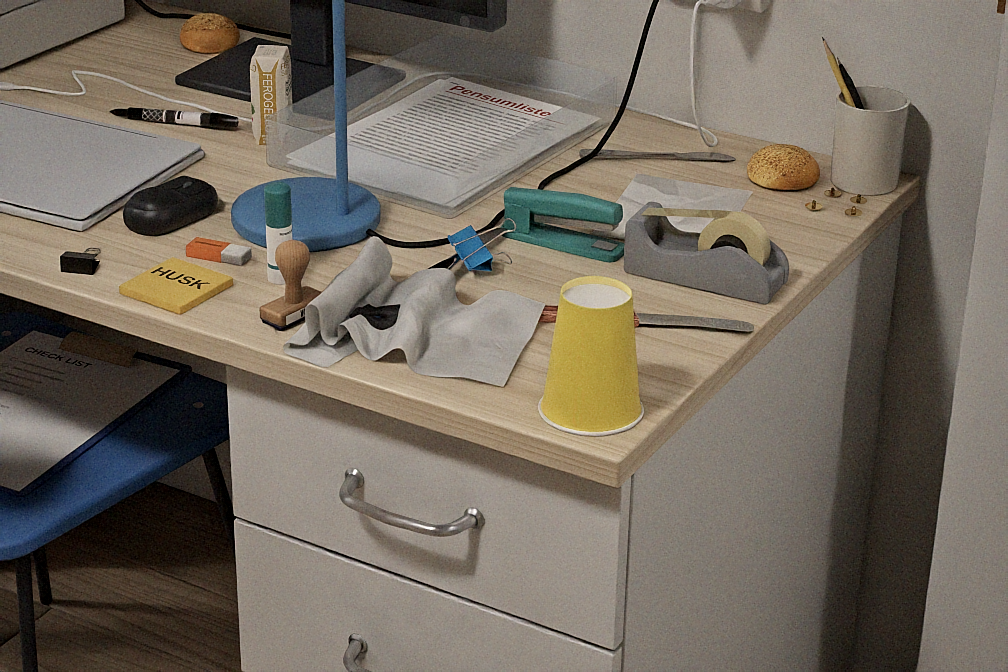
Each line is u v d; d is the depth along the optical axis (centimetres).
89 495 220.5
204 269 200.5
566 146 231.2
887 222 219.6
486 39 248.1
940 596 224.6
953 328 231.8
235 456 200.2
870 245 219.9
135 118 235.2
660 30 235.6
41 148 223.8
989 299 207.6
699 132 225.3
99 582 285.0
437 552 191.6
